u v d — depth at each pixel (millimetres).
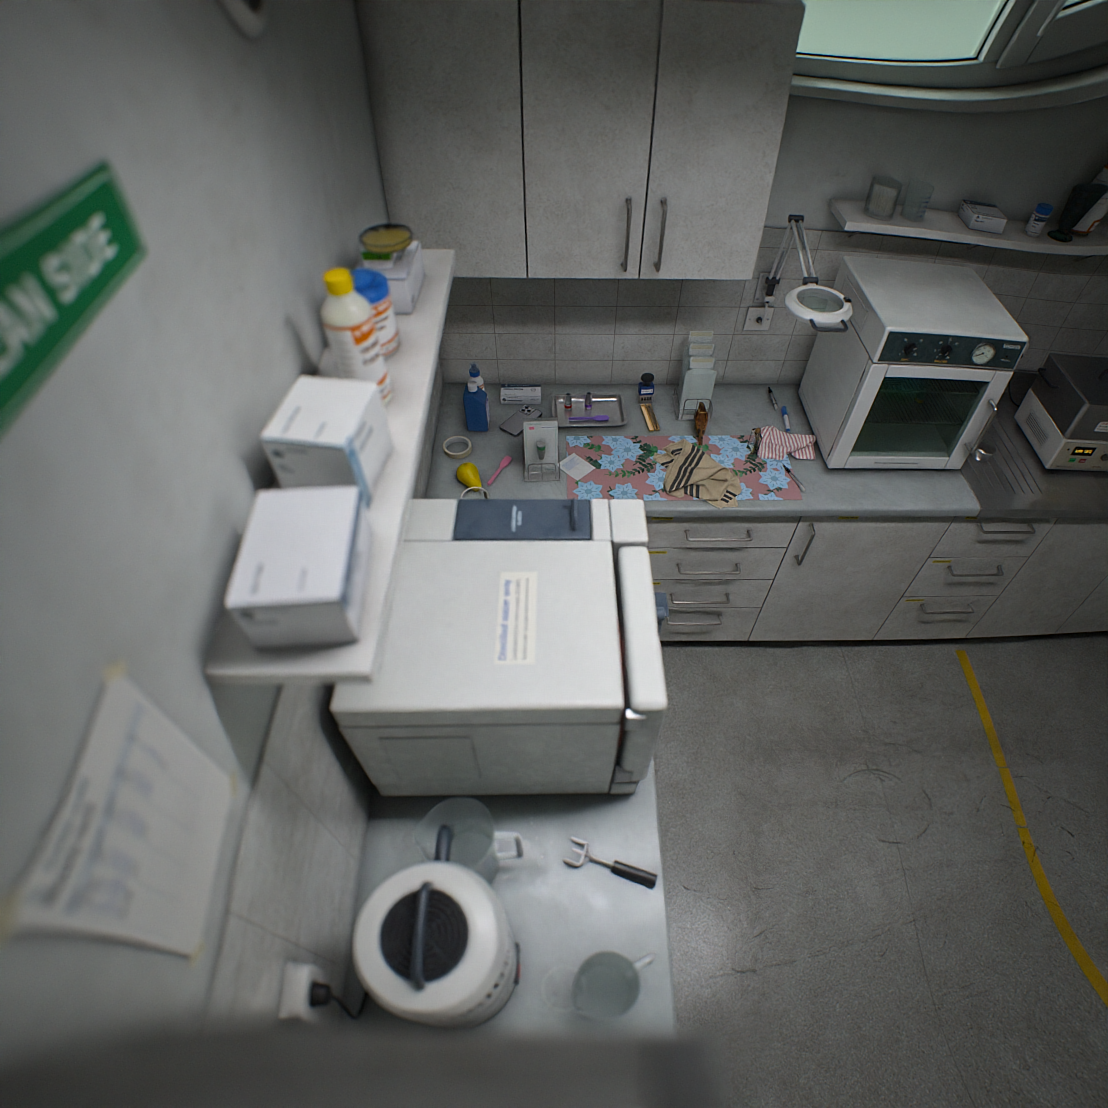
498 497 1966
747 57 1295
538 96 1365
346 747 1229
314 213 1072
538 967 1194
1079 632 2742
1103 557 2215
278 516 765
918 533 2092
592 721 1113
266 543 739
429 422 2036
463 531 1309
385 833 1347
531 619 1176
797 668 2627
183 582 698
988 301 1779
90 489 540
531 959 1203
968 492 2013
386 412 1029
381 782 1313
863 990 1886
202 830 709
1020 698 2540
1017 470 2086
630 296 2077
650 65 1314
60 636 497
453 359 2244
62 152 493
